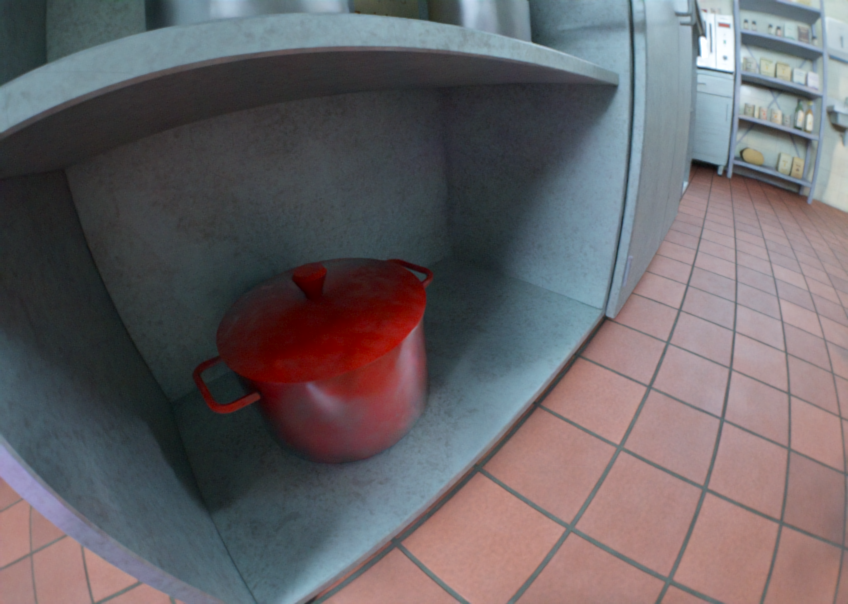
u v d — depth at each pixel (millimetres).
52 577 174
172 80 93
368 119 492
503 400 388
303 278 316
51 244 161
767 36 1284
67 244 200
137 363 317
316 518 270
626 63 338
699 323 633
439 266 699
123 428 182
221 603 141
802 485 256
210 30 84
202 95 152
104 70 64
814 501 224
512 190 560
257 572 215
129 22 211
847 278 682
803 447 306
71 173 230
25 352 89
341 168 491
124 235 301
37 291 121
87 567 222
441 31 154
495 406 382
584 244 503
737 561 220
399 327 306
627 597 239
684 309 684
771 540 218
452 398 399
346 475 313
